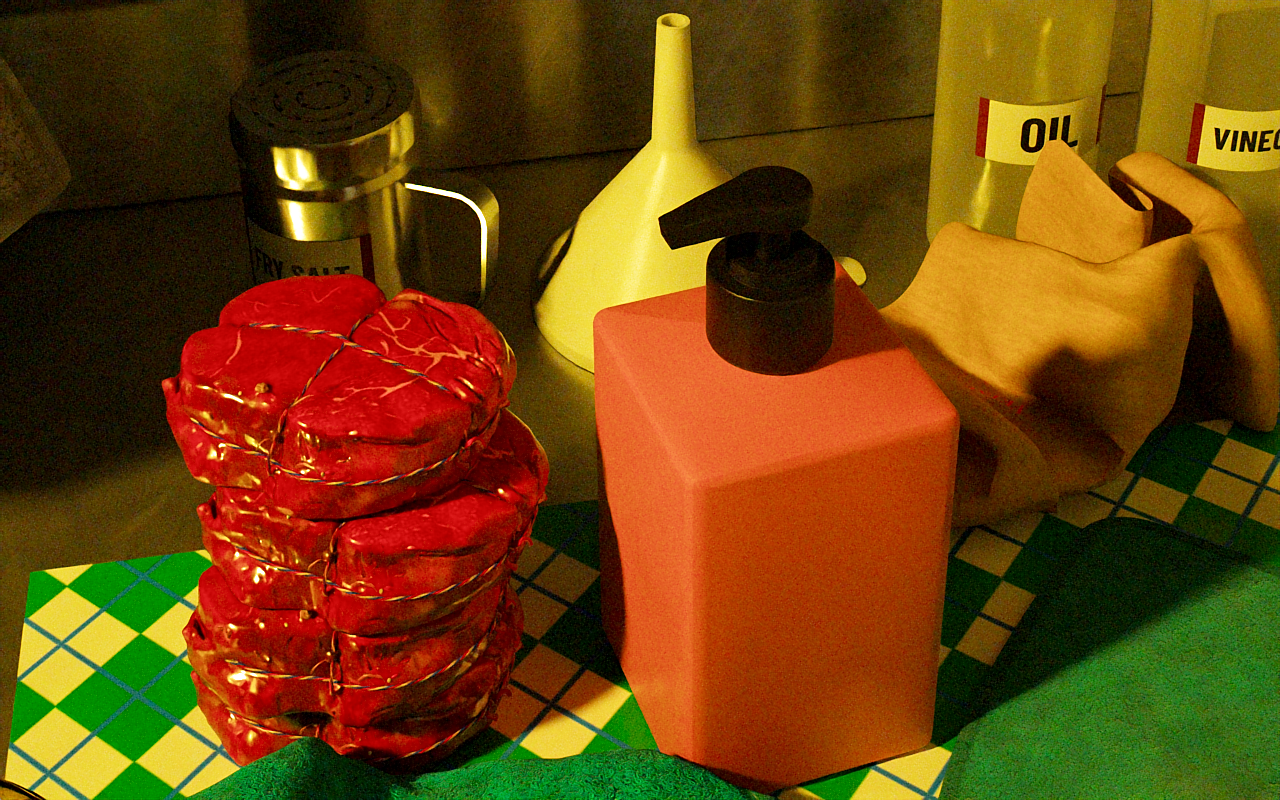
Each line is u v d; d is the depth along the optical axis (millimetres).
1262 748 538
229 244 791
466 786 515
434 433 507
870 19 823
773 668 509
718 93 831
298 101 739
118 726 569
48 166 562
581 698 570
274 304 552
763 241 487
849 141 837
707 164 708
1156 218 674
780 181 486
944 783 533
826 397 490
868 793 534
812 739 527
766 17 816
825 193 802
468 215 801
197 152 811
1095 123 712
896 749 540
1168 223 670
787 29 820
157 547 636
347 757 537
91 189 813
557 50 810
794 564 493
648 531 515
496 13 798
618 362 516
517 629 566
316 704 528
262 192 694
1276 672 562
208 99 800
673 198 700
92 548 637
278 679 526
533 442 544
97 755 560
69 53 781
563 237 744
